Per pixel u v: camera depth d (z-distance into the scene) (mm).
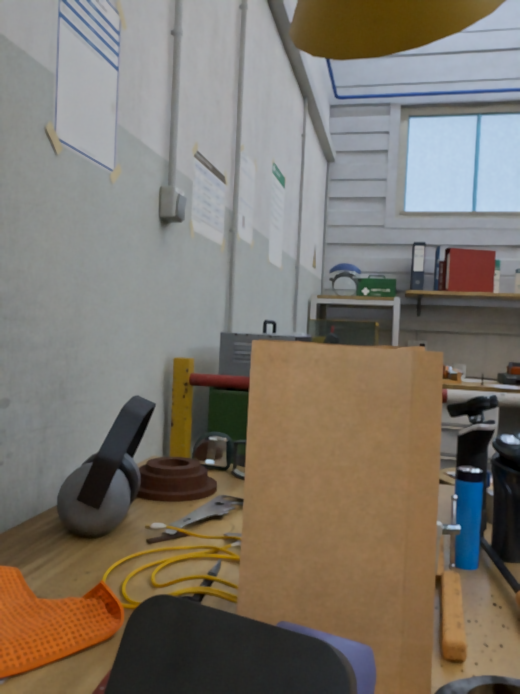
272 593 454
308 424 457
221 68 1699
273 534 454
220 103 1707
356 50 630
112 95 1069
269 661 192
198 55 1505
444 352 4121
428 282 4135
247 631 198
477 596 634
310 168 3490
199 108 1533
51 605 532
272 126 2407
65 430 973
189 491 944
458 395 1246
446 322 4113
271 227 2486
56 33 889
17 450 849
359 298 3588
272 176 2453
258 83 2139
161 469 951
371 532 450
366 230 4223
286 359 462
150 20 1213
